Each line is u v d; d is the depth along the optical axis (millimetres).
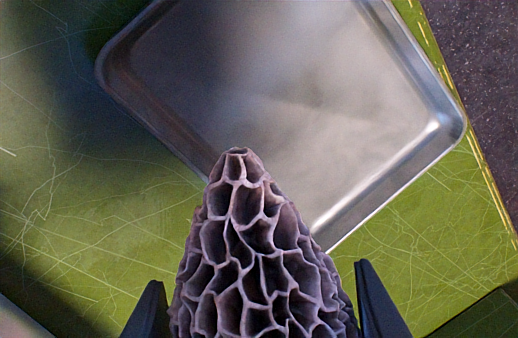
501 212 384
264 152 310
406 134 331
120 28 258
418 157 334
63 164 285
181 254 326
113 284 322
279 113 303
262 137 306
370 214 334
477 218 380
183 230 320
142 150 293
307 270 132
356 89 310
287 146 312
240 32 278
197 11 268
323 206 336
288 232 132
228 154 130
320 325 132
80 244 306
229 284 132
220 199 132
